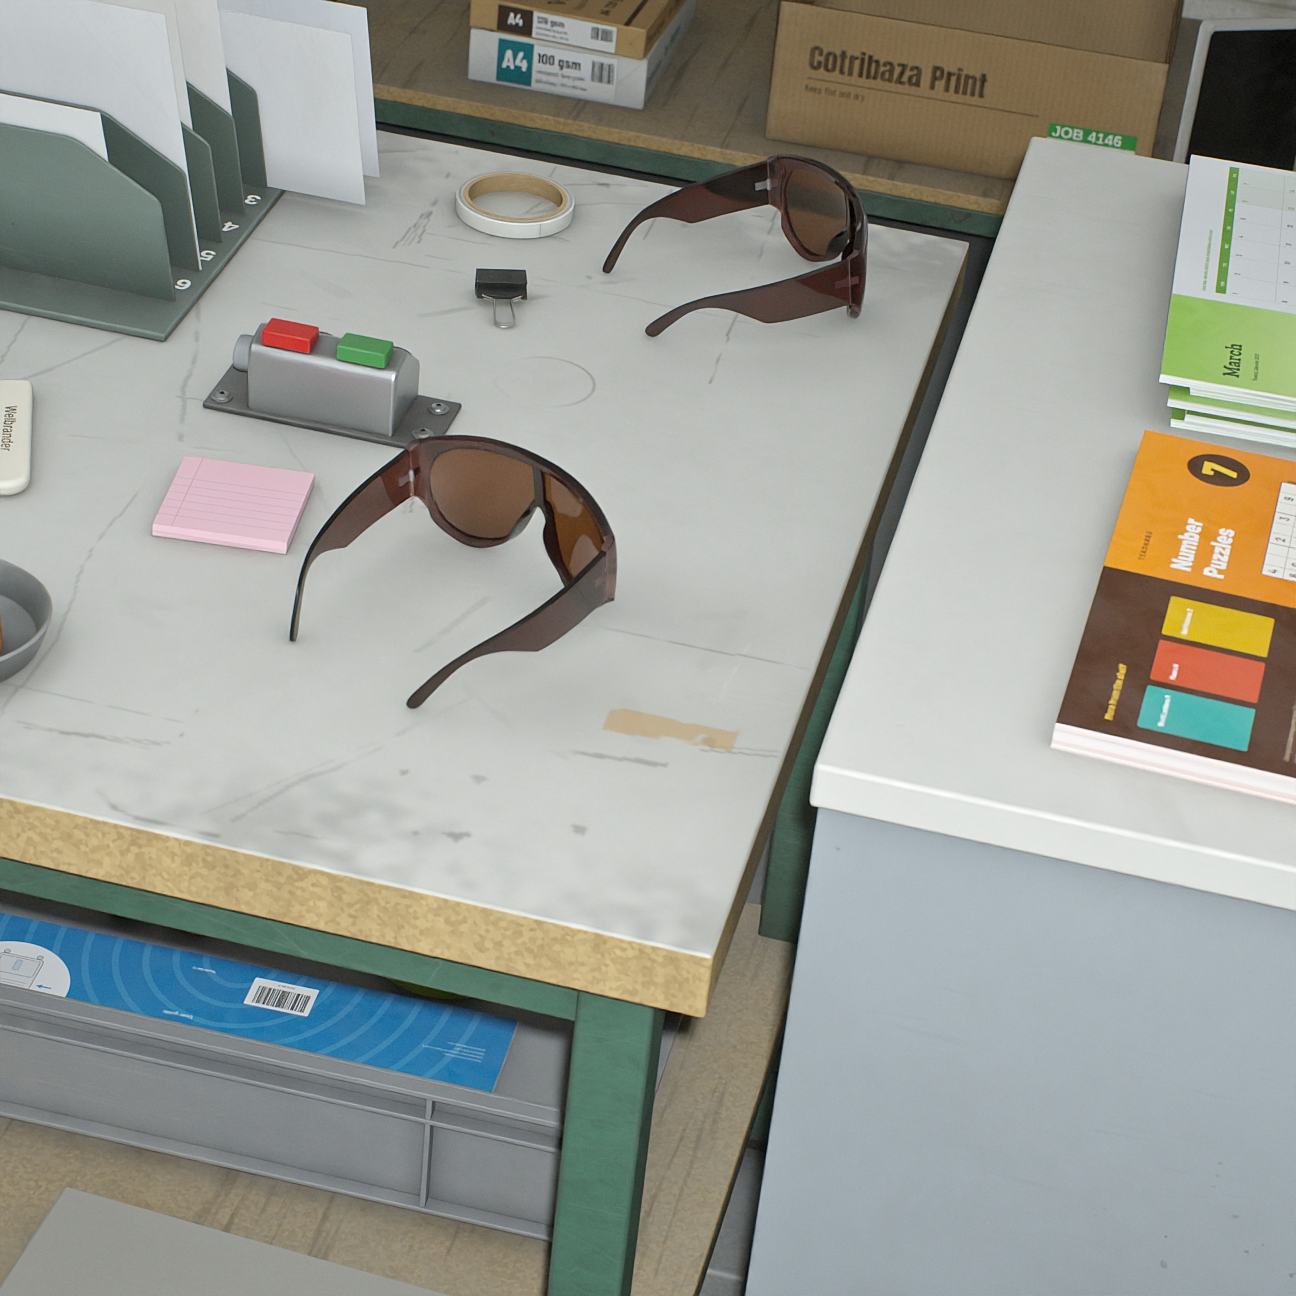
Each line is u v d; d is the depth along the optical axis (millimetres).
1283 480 1683
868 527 1830
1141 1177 1553
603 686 1667
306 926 1543
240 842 1531
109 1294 2029
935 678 1523
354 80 2006
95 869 1556
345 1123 2114
